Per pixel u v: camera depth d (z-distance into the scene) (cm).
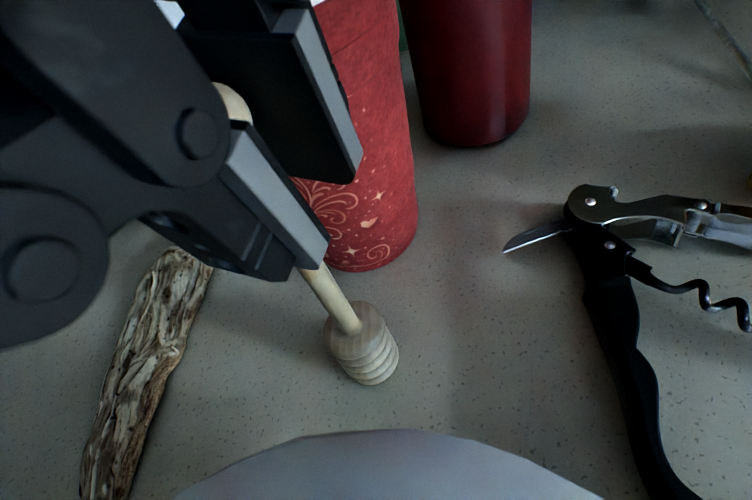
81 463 15.0
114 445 15.0
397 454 5.7
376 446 5.9
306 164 8.9
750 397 11.5
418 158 21.3
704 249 14.5
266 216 6.4
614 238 14.1
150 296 19.2
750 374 11.9
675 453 11.2
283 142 8.4
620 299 12.7
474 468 5.4
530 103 21.7
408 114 23.9
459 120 19.4
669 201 14.3
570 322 14.1
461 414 13.2
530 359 13.7
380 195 14.2
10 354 20.1
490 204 18.2
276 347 16.5
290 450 6.3
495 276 15.9
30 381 18.7
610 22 24.4
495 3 15.4
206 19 6.1
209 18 6.1
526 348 13.9
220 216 5.7
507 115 19.3
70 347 19.3
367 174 13.2
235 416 15.1
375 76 11.3
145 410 15.6
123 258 22.4
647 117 19.0
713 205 13.9
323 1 8.6
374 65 10.9
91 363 18.4
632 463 11.3
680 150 17.4
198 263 19.7
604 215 14.6
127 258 22.3
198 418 15.4
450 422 13.1
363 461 5.7
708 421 11.4
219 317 18.2
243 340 17.1
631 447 11.3
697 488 10.6
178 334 17.7
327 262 18.0
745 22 21.3
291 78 6.5
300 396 14.9
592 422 12.1
